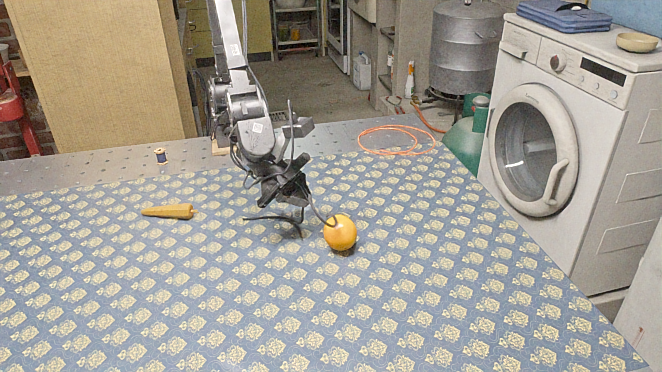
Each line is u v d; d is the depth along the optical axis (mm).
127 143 1618
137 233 951
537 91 1423
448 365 668
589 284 1525
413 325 733
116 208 1031
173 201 1050
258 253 891
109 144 1604
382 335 718
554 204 1406
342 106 3453
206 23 4097
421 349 694
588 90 1256
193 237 937
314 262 865
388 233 935
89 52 1433
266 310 767
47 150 2203
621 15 1397
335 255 881
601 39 1280
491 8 2234
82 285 823
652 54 1156
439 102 2760
